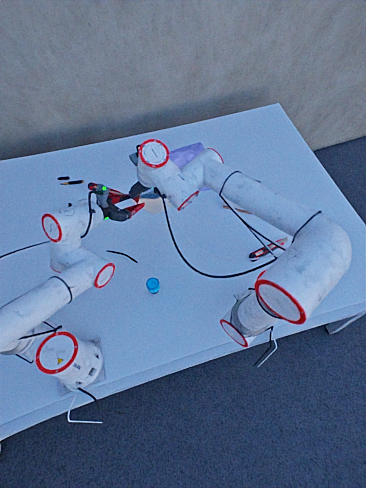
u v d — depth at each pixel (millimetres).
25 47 1439
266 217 745
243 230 1398
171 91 1789
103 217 920
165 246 1362
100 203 921
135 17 1459
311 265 596
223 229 1403
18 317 677
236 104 2005
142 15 1461
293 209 707
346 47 1954
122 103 1757
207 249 1351
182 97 1841
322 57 1944
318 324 1201
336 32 1854
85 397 1073
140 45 1550
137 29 1495
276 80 1959
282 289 572
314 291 583
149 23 1492
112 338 1165
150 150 803
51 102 1642
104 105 1735
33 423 1074
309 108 2243
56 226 808
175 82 1753
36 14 1370
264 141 1684
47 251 1359
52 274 1303
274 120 1766
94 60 1542
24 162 1627
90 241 1381
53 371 903
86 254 868
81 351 961
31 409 1061
